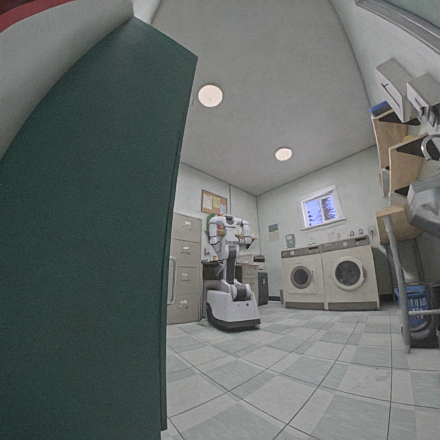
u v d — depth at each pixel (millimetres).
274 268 3536
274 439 312
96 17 312
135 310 340
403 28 370
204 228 3072
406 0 291
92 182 349
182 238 2033
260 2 896
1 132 196
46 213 270
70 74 344
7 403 121
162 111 545
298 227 3311
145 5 636
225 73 1563
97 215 342
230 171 3403
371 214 2246
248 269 2677
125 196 397
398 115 755
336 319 1500
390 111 847
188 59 760
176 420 400
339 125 2081
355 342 884
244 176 3566
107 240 344
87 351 249
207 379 683
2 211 211
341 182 2751
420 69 440
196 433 349
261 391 570
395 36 460
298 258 2483
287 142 2552
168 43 690
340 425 306
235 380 672
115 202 377
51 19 171
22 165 248
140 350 315
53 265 258
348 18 762
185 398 527
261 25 1077
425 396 267
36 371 177
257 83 1659
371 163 2340
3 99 168
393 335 809
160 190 467
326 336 1107
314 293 2114
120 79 457
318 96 1713
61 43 246
